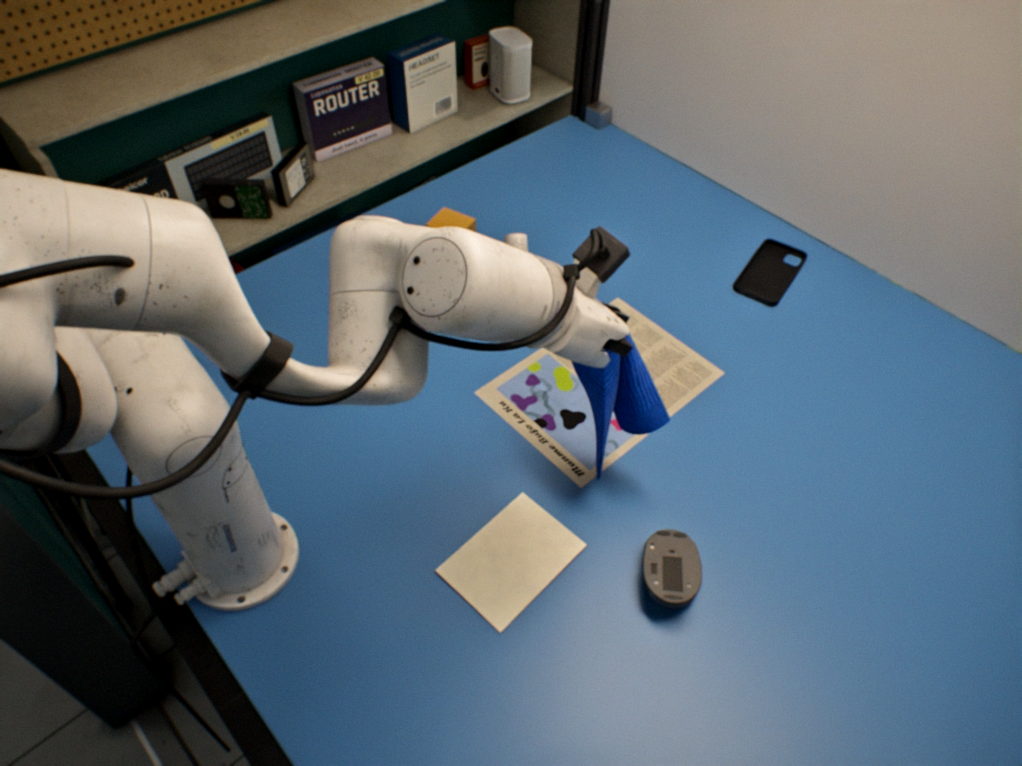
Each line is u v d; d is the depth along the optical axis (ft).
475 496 3.095
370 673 2.616
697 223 4.326
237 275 3.938
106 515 3.006
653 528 3.019
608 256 2.103
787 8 3.717
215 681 2.595
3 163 5.272
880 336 3.763
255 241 6.034
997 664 2.693
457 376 3.520
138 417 2.054
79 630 4.254
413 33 7.092
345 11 5.895
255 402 3.388
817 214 4.178
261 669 2.616
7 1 4.707
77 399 1.832
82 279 1.355
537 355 3.618
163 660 5.369
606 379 2.658
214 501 2.329
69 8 4.962
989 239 3.550
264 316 3.746
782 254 4.146
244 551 2.589
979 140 3.365
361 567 2.876
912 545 2.998
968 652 2.719
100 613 4.301
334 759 2.435
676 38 4.289
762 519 3.058
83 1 4.995
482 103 7.450
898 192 3.767
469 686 2.596
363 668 2.627
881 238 3.962
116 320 1.447
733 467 3.222
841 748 2.495
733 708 2.570
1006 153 3.309
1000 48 3.126
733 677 2.639
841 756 2.479
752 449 3.287
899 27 3.377
